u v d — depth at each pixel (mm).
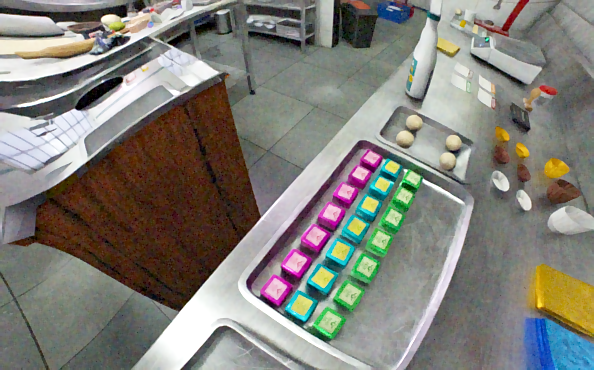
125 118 592
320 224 374
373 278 327
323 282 307
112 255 551
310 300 294
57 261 1113
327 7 2157
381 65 2339
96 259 507
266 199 1422
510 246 346
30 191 411
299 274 314
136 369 237
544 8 1195
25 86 606
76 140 511
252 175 1517
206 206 764
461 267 334
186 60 627
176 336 274
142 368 239
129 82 664
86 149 487
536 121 584
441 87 615
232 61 2360
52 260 1116
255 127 1761
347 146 429
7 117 576
